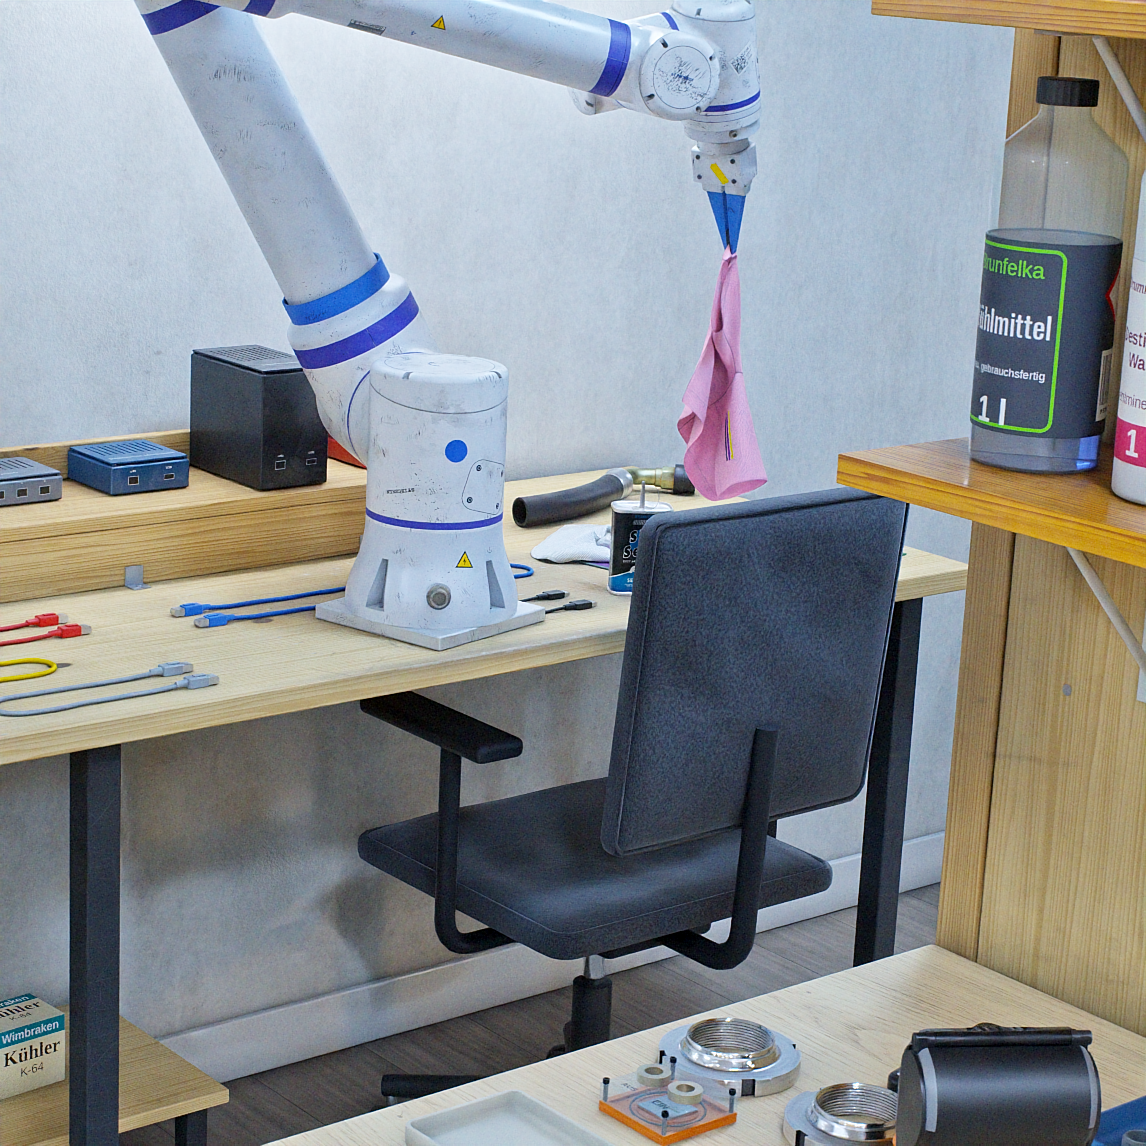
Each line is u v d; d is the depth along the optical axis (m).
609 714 4.087
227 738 3.642
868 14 4.105
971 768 1.945
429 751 3.875
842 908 4.512
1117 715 1.837
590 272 3.867
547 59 2.987
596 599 3.221
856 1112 1.695
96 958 2.796
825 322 4.195
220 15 2.980
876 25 4.121
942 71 4.236
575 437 3.919
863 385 4.281
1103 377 1.698
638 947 3.336
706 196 3.977
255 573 3.265
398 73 3.577
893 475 1.698
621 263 3.900
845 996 1.882
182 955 3.675
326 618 3.067
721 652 3.084
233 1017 3.755
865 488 1.719
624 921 3.206
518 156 3.737
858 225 4.193
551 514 3.574
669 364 4.005
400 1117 1.664
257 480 3.296
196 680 2.788
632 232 3.901
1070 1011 1.874
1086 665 1.854
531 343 3.826
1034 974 1.927
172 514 3.197
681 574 2.999
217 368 3.337
